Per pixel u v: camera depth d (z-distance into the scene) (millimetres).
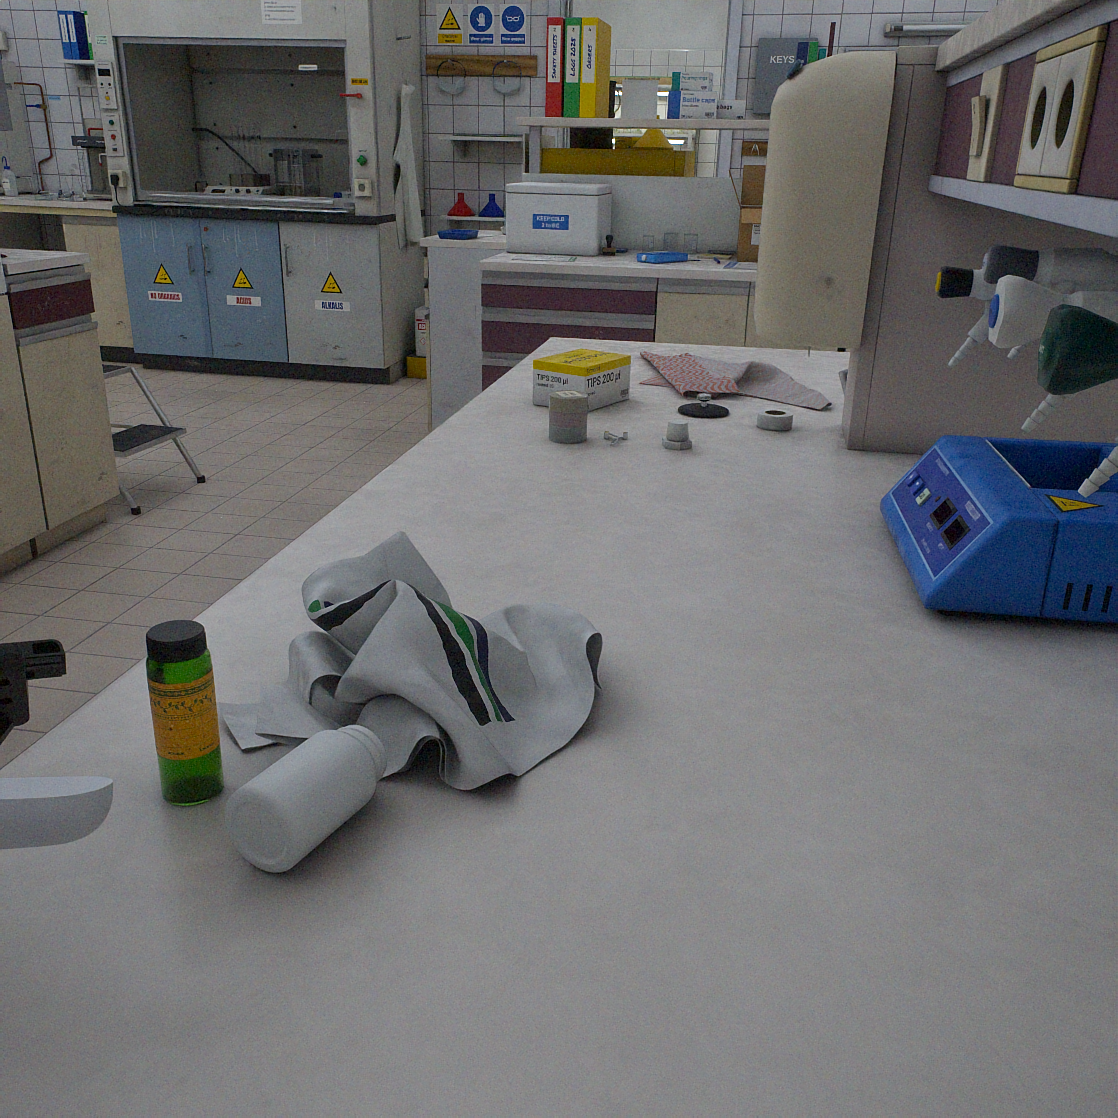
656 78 8927
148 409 5310
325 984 471
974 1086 428
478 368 4457
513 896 528
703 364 1838
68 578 3249
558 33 3730
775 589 908
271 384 5931
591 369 1494
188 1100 414
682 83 3733
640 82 3880
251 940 496
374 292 5753
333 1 5273
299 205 5694
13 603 3067
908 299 1270
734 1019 457
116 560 3396
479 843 567
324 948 492
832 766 646
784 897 532
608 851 563
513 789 616
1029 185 727
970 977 484
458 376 4486
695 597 888
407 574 778
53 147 6673
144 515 3809
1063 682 758
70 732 667
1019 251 840
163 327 6064
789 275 1268
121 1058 433
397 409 5435
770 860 559
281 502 3980
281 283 5838
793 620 848
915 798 616
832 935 507
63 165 6701
